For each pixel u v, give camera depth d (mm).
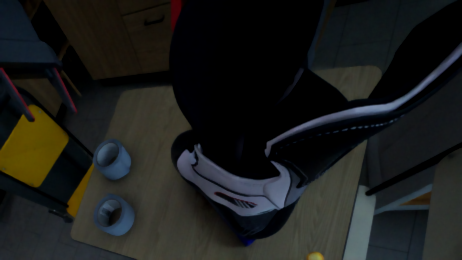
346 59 1075
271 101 147
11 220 1844
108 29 1244
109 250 449
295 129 69
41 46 250
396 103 60
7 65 236
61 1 1174
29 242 1689
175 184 424
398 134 650
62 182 1087
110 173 458
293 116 144
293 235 324
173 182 427
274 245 331
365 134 65
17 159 701
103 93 1751
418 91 60
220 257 358
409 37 72
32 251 1652
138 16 1127
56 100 1739
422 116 572
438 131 529
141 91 519
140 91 521
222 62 126
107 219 461
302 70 126
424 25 67
